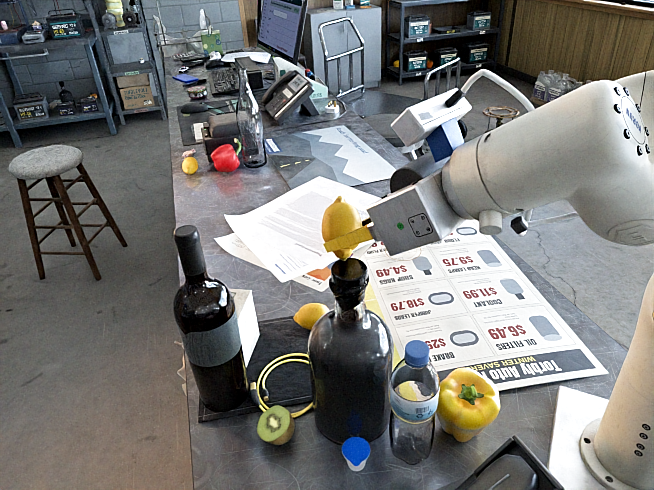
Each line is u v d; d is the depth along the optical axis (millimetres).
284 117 1847
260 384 803
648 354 532
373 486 652
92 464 1820
